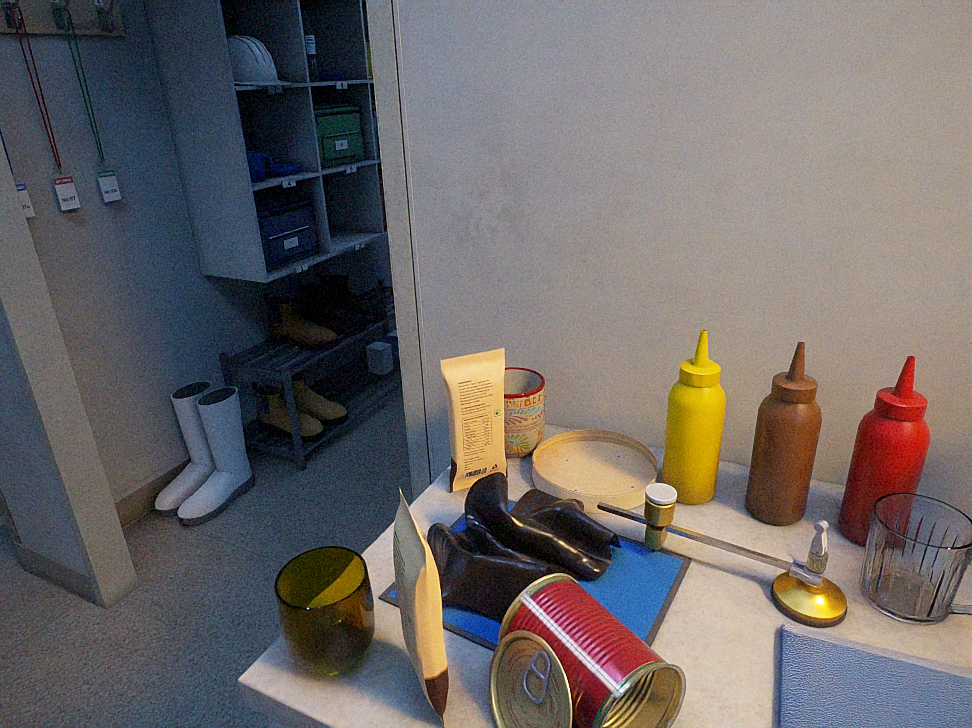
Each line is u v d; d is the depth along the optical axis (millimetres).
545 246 860
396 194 931
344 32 2525
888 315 707
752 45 673
